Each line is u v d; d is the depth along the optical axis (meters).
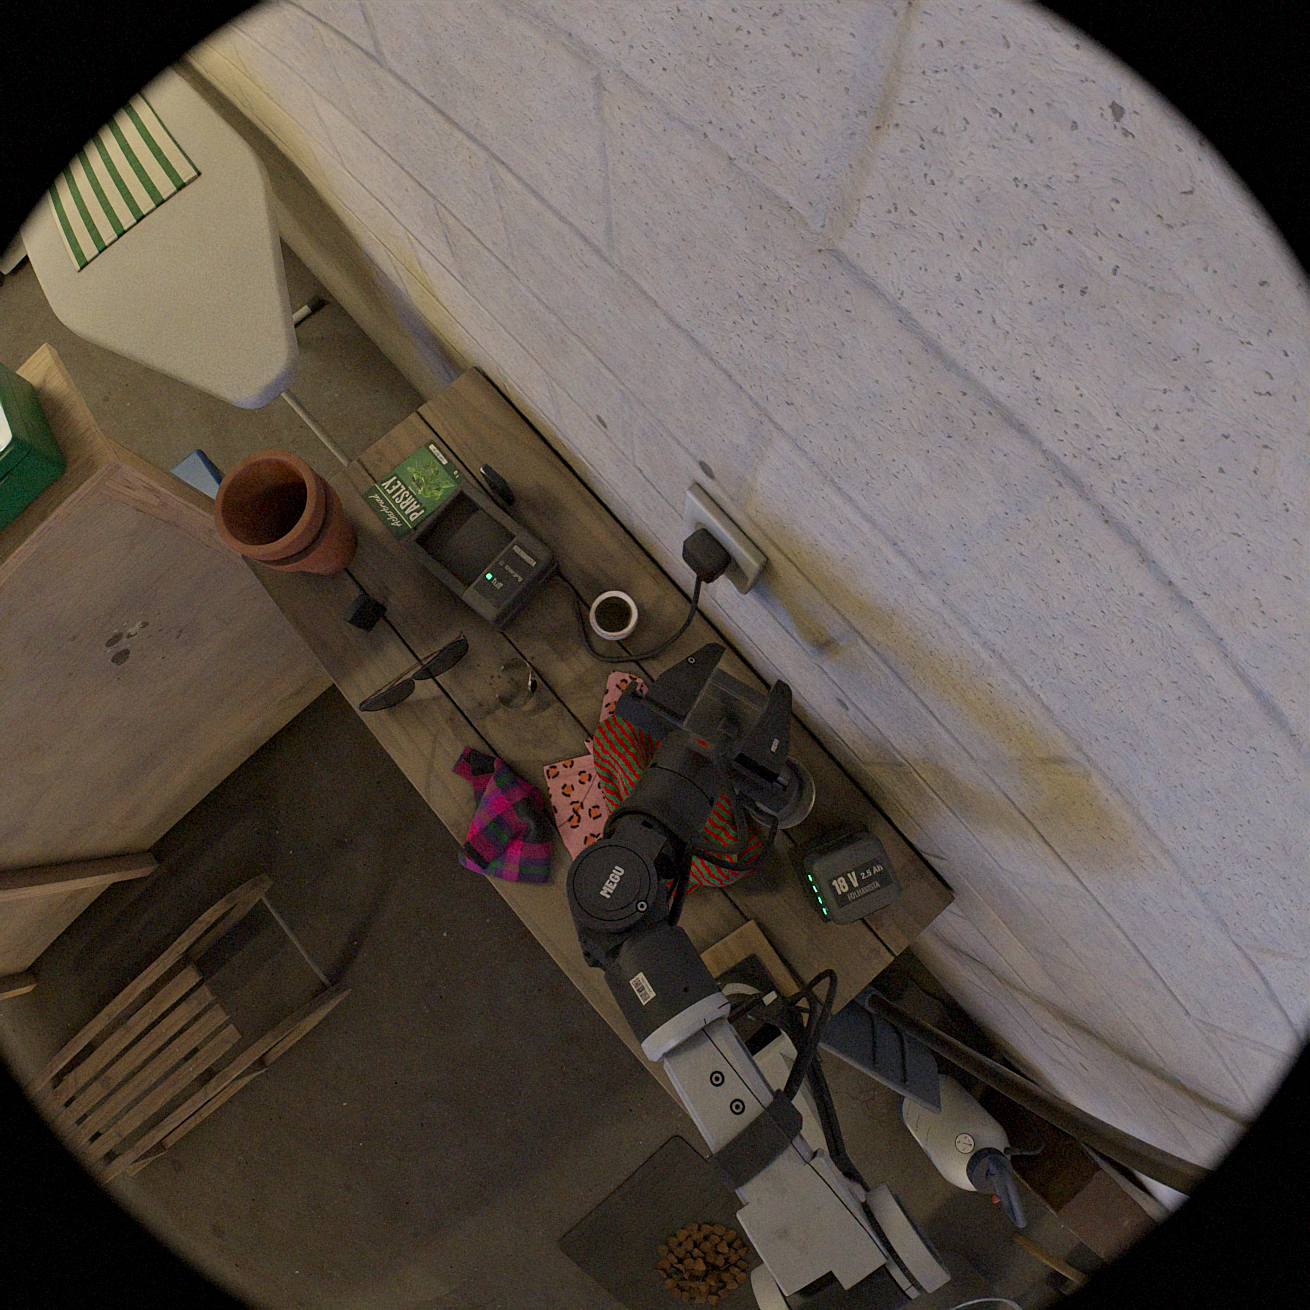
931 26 0.137
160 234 0.813
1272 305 0.120
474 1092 1.442
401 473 0.829
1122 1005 0.521
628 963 0.383
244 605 1.085
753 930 0.730
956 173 0.166
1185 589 0.200
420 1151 1.419
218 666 1.165
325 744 1.573
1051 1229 1.365
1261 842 0.242
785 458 0.368
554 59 0.263
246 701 1.338
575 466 0.817
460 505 0.792
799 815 0.726
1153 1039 0.508
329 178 0.771
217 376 0.772
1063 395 0.191
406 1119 1.432
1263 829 0.236
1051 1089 1.190
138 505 0.711
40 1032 1.452
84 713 0.972
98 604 0.831
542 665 0.790
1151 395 0.165
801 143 0.200
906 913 0.741
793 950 0.736
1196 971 0.363
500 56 0.291
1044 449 0.213
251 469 0.683
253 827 1.542
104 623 0.865
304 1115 1.431
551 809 0.763
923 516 0.299
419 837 1.537
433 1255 1.376
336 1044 1.460
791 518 0.417
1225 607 0.190
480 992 1.480
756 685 0.784
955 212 0.176
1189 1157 0.644
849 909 0.636
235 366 0.774
